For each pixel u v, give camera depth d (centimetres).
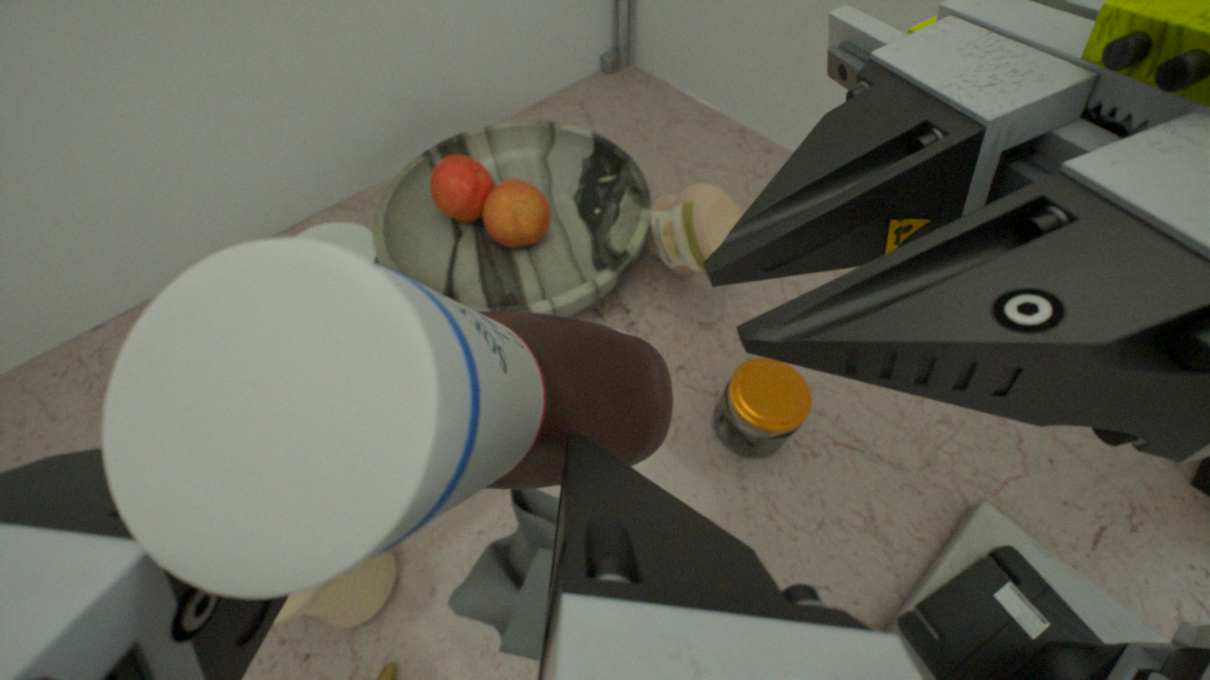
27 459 49.7
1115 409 7.6
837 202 10.2
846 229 10.9
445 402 5.1
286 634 40.2
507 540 42.6
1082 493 43.9
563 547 7.2
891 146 10.6
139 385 5.2
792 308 9.4
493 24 68.0
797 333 9.2
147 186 53.3
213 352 5.2
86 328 58.3
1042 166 9.9
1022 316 7.3
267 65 53.6
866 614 39.4
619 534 7.5
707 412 49.7
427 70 65.9
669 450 47.6
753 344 9.6
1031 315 7.2
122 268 56.8
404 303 5.1
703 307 57.0
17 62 41.6
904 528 42.9
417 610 40.8
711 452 47.4
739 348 53.8
